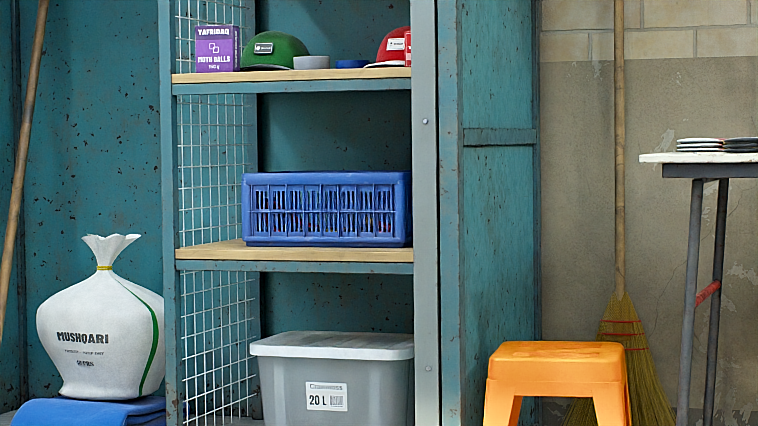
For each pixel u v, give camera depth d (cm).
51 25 414.4
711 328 333.3
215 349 371.8
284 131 393.5
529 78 366.9
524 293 362.8
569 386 299.0
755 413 361.0
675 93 363.4
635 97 366.5
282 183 349.9
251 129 392.7
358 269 333.9
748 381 361.2
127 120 408.2
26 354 421.7
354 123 387.2
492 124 334.0
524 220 362.5
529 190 367.3
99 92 410.6
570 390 299.0
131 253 409.8
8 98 414.9
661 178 365.5
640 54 365.6
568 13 370.8
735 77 358.6
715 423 364.2
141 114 406.8
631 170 367.7
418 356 309.4
